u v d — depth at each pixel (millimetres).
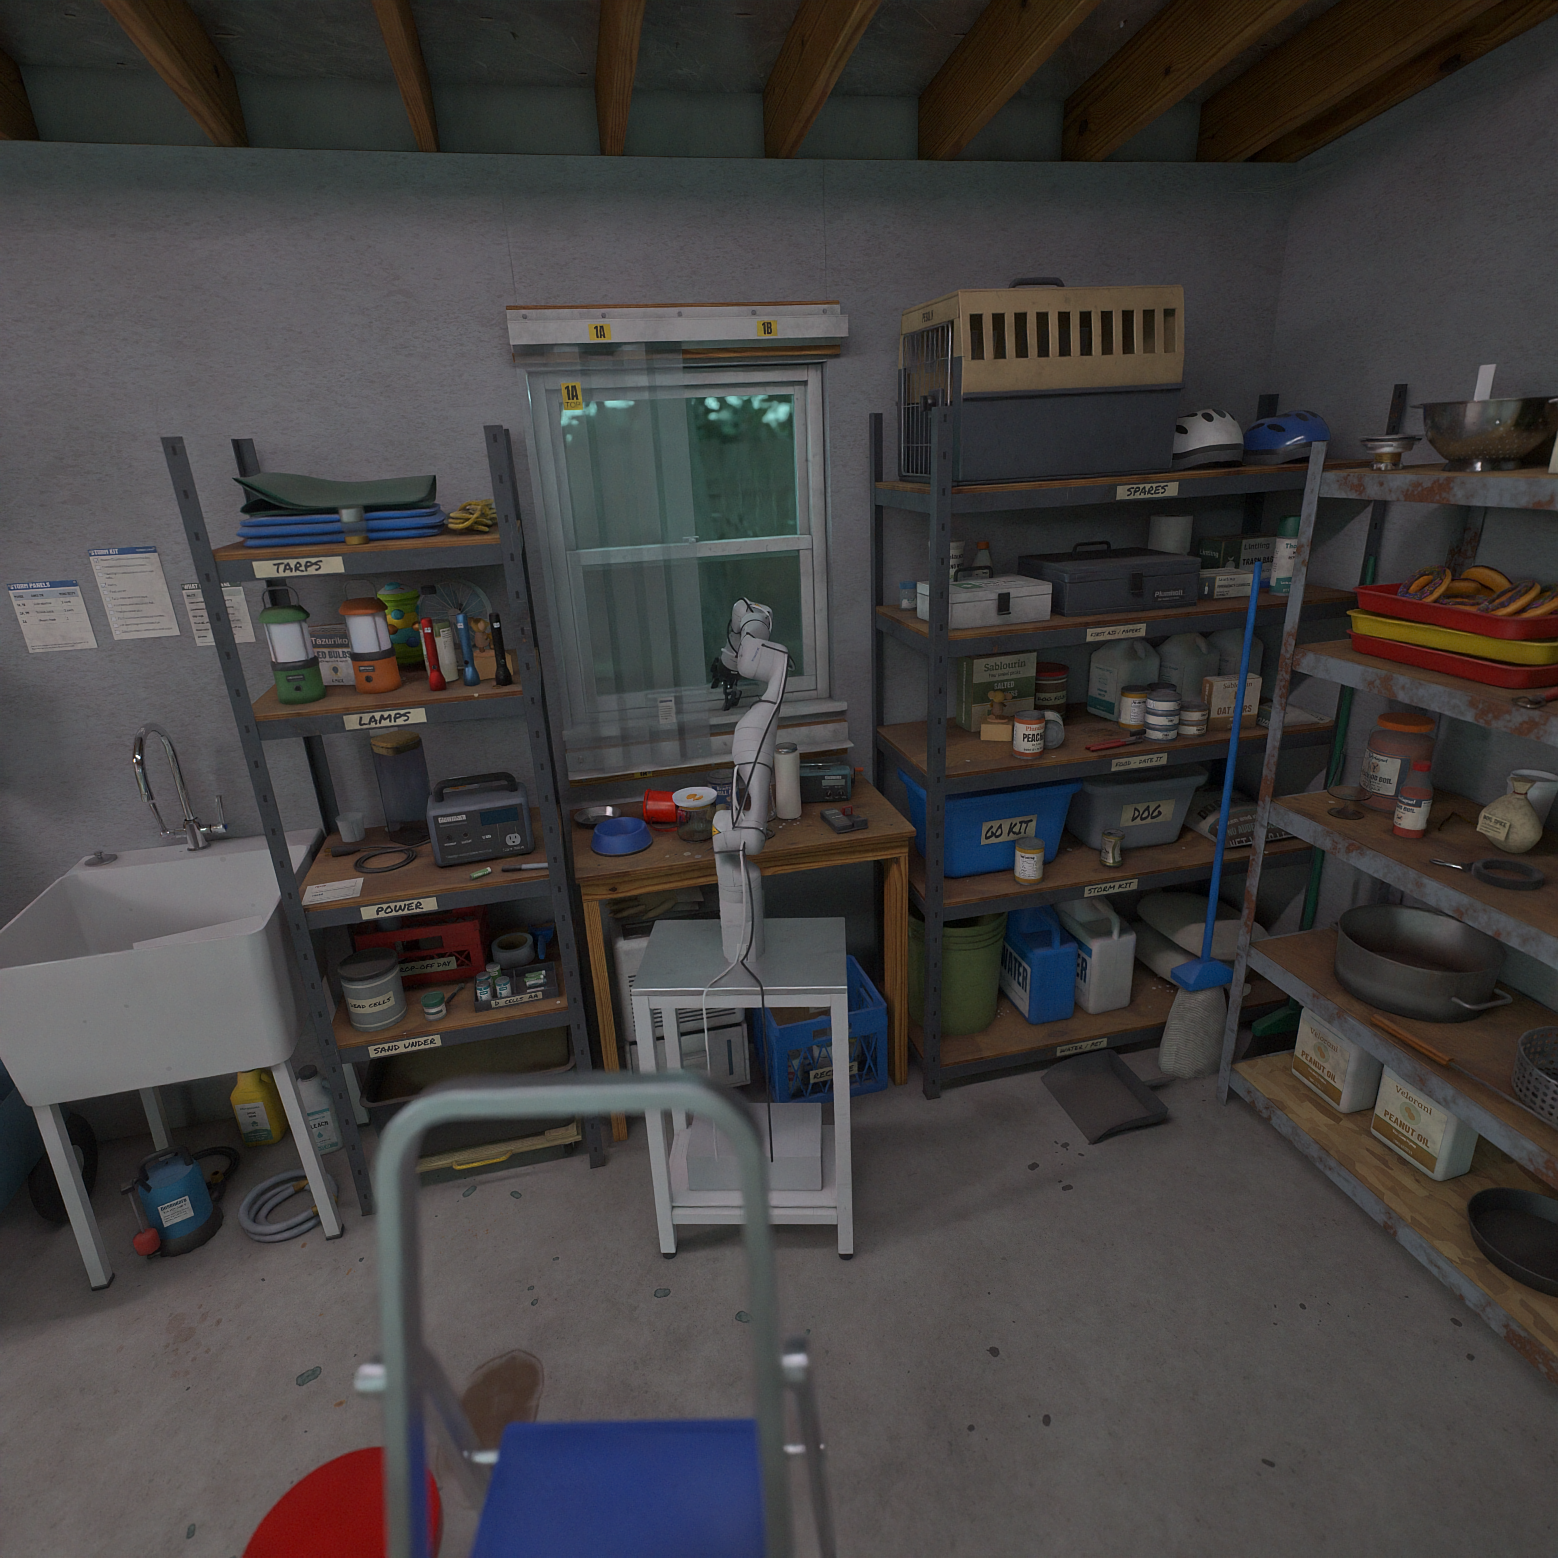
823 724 2719
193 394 2130
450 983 2421
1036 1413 1816
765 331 2269
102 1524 1714
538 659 2360
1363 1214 2230
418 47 1932
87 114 2040
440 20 1924
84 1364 2014
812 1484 1094
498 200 2142
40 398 2069
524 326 2147
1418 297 2241
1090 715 2742
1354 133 2359
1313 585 2601
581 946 2814
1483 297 2093
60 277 2009
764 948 2044
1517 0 1923
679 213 2234
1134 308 2092
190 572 2246
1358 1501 1654
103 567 2199
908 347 2458
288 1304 2126
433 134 2031
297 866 2275
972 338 2488
